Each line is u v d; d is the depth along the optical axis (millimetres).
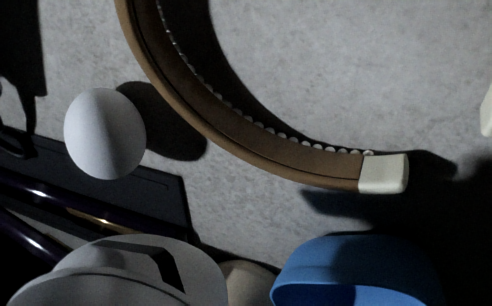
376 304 287
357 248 226
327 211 248
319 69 180
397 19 151
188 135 243
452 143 181
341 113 193
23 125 304
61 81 249
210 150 246
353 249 227
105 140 211
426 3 142
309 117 201
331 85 184
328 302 297
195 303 121
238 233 302
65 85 251
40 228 453
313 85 187
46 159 322
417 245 227
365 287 285
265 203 264
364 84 177
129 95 236
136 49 174
